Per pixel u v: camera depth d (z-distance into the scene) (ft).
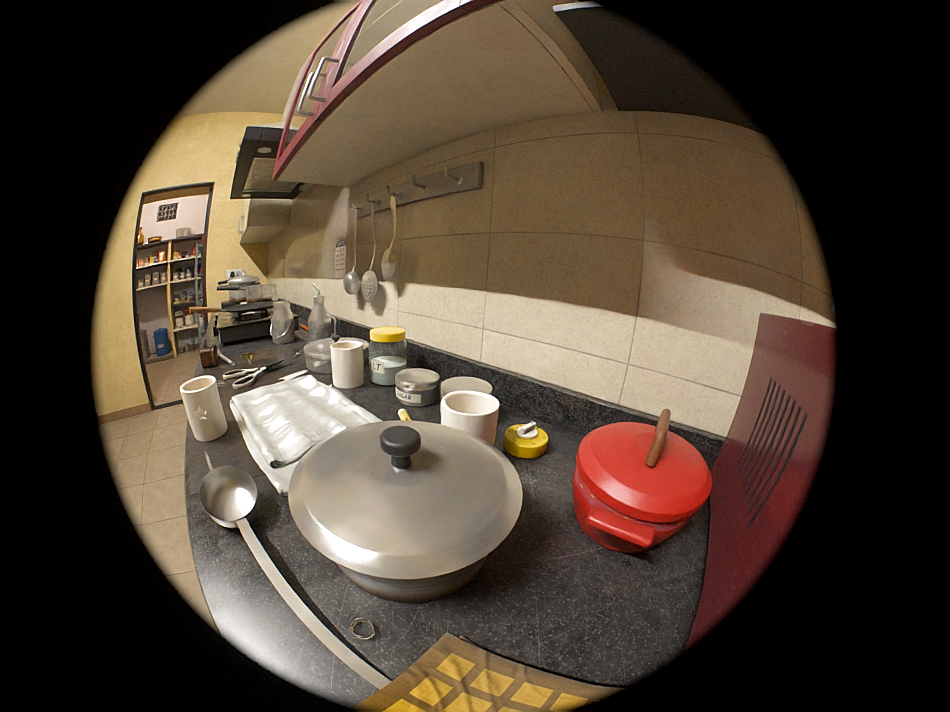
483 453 0.801
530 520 0.895
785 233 0.542
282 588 0.432
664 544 0.667
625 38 0.381
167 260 8.013
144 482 2.267
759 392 0.606
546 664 0.335
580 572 0.640
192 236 8.306
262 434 1.136
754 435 0.556
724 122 0.560
